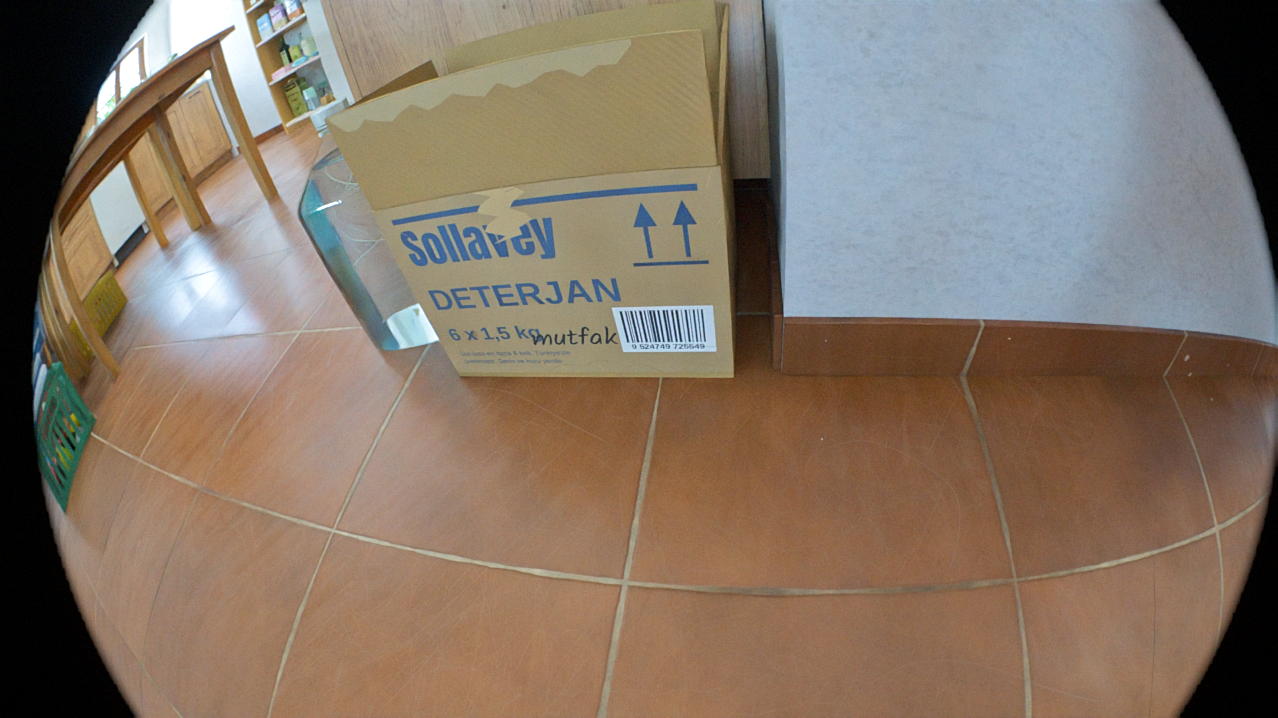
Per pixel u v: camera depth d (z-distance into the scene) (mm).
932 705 274
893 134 320
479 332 523
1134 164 266
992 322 421
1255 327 297
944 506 383
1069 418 411
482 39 477
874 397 476
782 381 509
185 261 1306
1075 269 361
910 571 351
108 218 1846
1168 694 174
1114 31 190
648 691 322
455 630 369
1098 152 275
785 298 451
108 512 495
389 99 320
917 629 318
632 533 416
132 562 421
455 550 423
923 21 251
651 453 471
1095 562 306
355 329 701
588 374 549
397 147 358
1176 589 248
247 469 527
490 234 425
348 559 425
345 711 314
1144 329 377
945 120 301
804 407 482
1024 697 254
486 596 389
